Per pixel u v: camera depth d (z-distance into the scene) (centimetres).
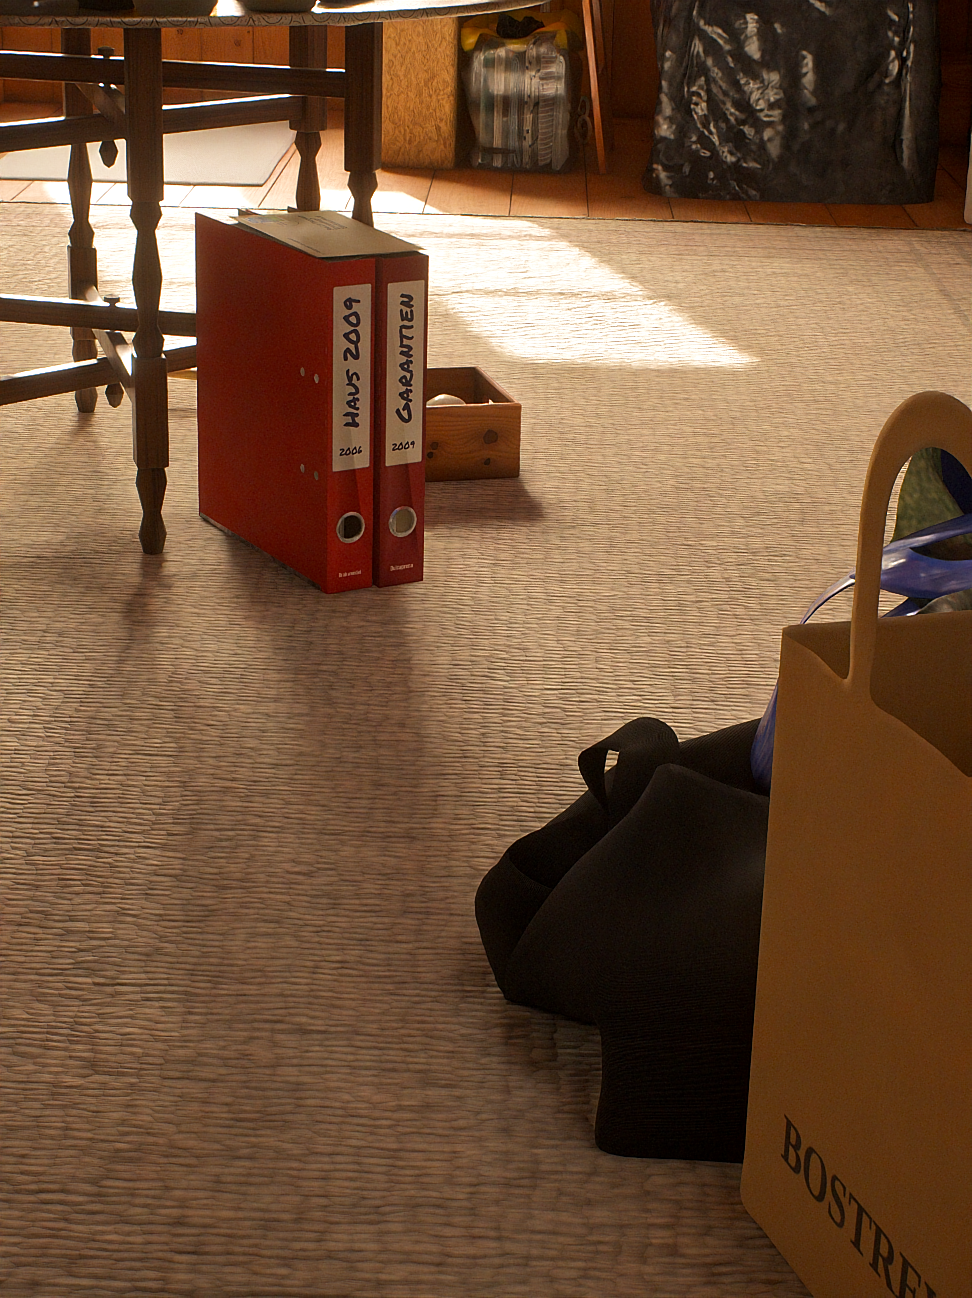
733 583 239.3
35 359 318.5
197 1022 154.7
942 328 349.4
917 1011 114.3
